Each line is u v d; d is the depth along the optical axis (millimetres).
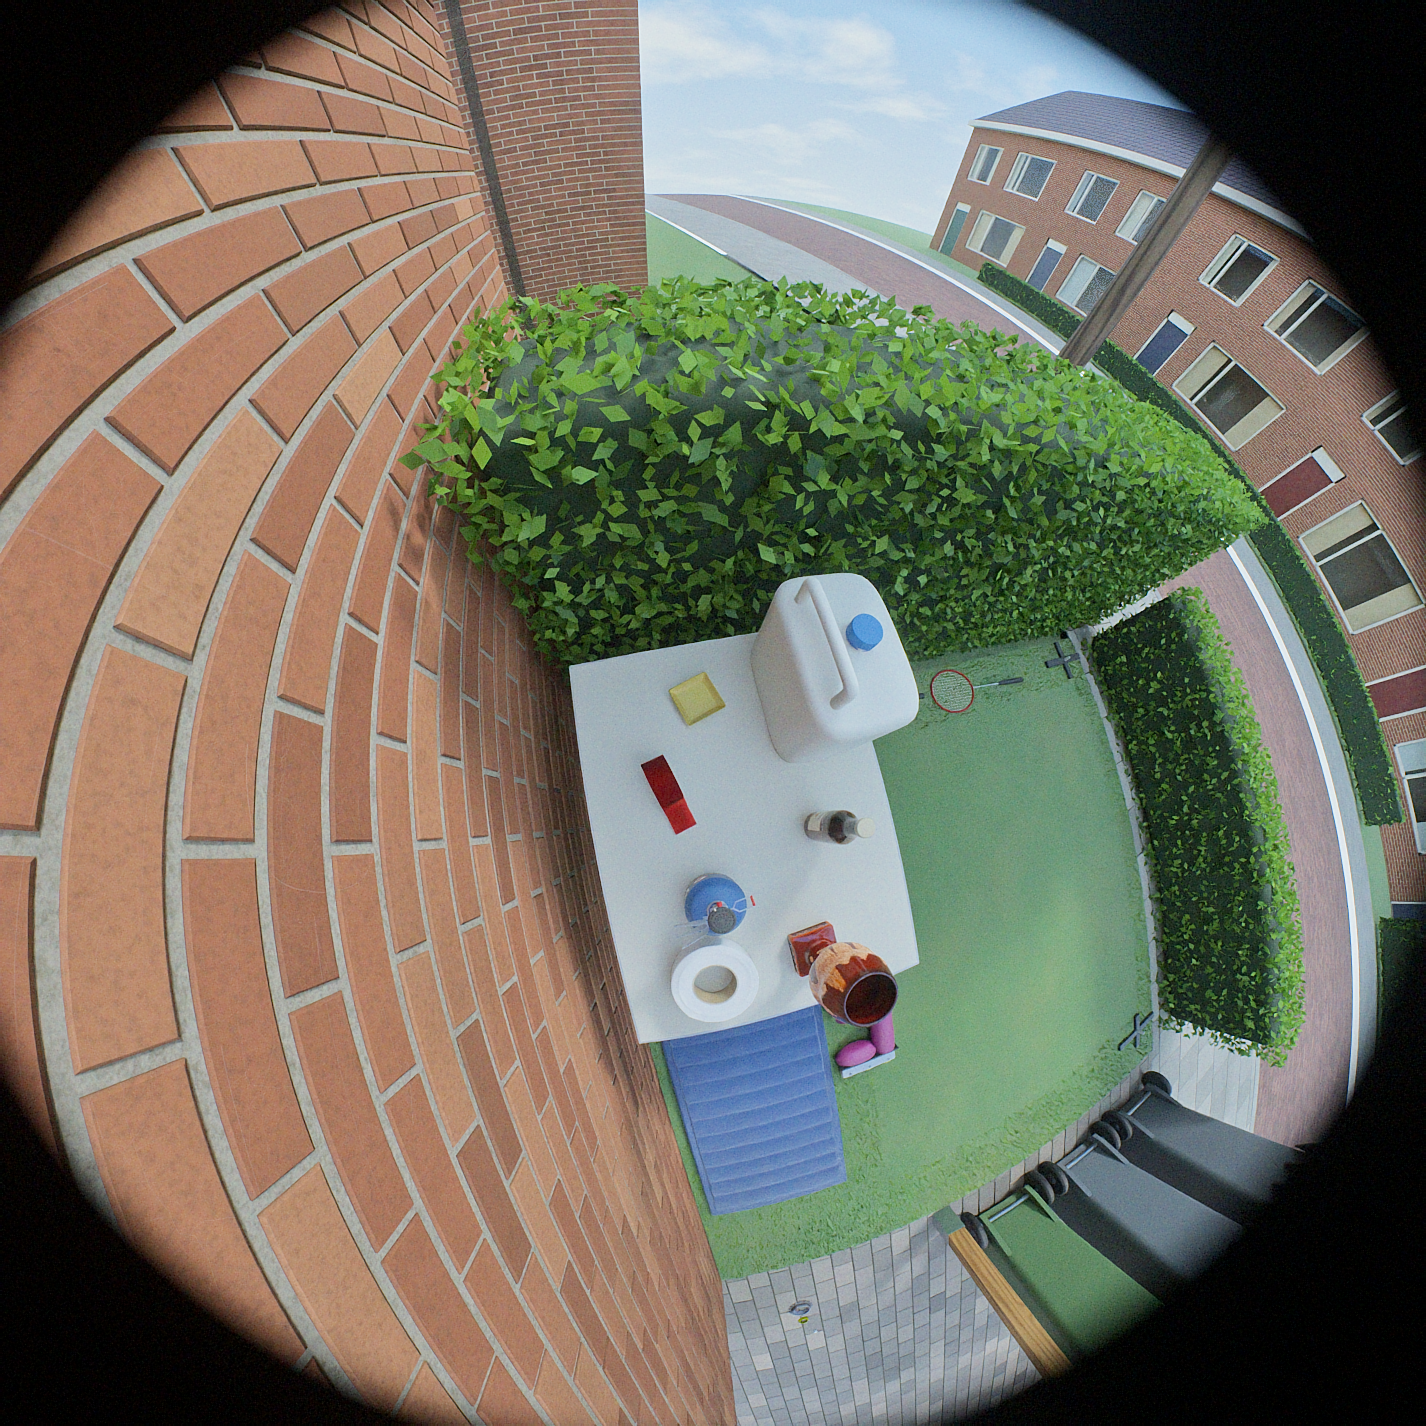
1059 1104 823
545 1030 457
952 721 1488
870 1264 597
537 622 786
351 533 287
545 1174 266
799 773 725
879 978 449
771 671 659
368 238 203
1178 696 1054
